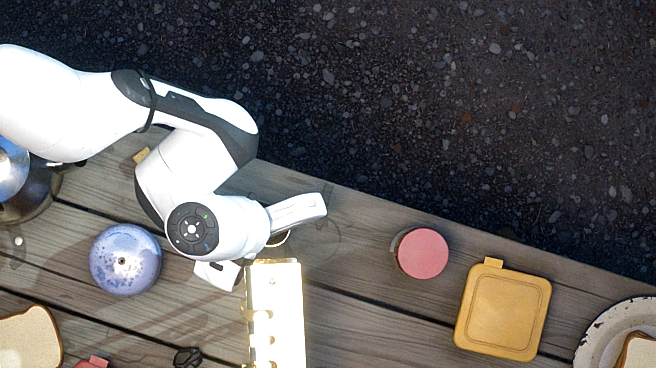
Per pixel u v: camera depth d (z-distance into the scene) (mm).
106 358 1853
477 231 1893
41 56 1306
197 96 1492
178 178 1520
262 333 1593
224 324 1865
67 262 1856
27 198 1756
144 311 1860
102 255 1779
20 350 1832
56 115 1305
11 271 1851
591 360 1881
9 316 1834
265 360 1579
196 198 1486
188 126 1458
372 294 1880
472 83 2655
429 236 1766
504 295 1837
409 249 1764
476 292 1835
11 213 1762
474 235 1892
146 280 1786
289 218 1654
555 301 1895
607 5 2679
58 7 2614
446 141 2642
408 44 2652
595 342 1880
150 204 1535
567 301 1896
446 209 2641
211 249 1483
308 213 1653
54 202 1860
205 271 1631
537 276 1844
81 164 1780
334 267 1878
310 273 1876
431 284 1885
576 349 1872
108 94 1368
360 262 1881
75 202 1861
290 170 1882
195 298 1865
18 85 1261
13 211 1760
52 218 1858
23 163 1726
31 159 1742
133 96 1381
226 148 1507
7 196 1724
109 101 1365
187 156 1514
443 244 1767
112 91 1373
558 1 2674
